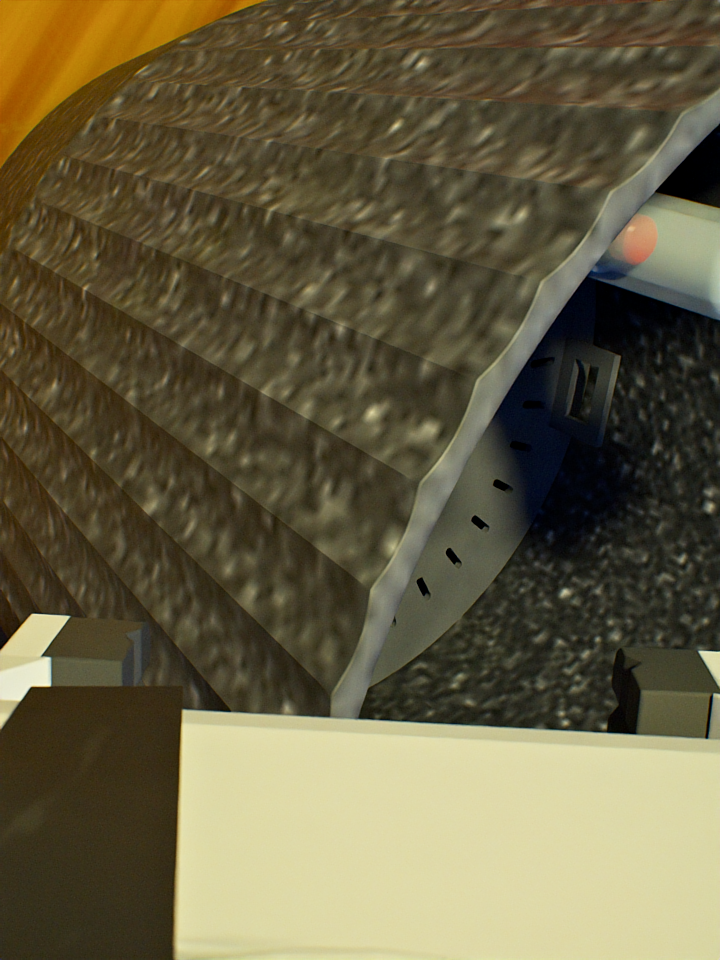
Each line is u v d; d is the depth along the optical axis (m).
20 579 0.297
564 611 0.479
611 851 0.094
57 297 0.293
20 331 0.305
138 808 0.078
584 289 0.470
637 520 0.475
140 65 0.340
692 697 0.148
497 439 0.471
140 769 0.087
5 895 0.062
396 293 0.197
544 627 0.479
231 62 0.302
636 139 0.182
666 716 0.149
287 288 0.219
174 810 0.077
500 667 0.476
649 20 0.210
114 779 0.084
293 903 0.085
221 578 0.207
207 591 0.212
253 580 0.201
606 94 0.196
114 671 0.149
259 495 0.203
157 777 0.085
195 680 0.213
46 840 0.071
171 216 0.266
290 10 0.322
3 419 0.306
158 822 0.075
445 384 0.178
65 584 0.266
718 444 0.454
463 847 0.093
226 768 0.103
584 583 0.480
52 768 0.087
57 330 0.287
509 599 0.492
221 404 0.222
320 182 0.232
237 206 0.245
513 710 0.462
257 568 0.201
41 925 0.058
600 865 0.092
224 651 0.206
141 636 0.160
